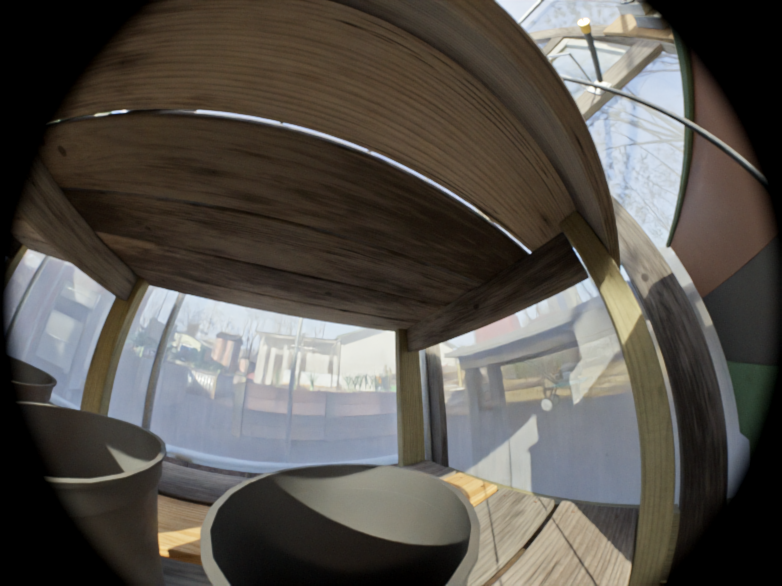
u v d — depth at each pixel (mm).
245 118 102
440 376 760
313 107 105
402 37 59
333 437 1366
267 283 365
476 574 73
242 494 67
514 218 225
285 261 303
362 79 89
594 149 61
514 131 120
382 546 95
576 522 89
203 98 62
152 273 266
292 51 58
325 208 213
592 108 219
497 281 353
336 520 108
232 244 245
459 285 401
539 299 275
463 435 580
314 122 118
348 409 1644
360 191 196
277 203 195
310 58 67
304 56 64
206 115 79
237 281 348
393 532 103
